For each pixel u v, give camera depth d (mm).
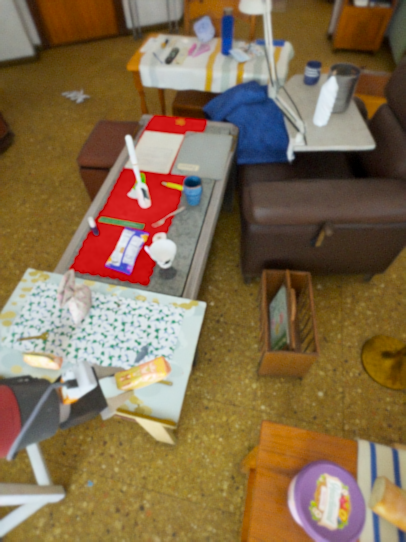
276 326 1557
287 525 584
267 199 1350
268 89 1671
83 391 416
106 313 1014
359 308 1761
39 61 3548
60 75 3349
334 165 1727
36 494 1089
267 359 1393
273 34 3776
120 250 1224
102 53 3613
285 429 673
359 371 1572
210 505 1290
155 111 2908
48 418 415
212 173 1494
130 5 3527
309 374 1571
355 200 1334
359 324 1709
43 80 3300
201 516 1271
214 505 1290
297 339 1608
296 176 1679
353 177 1691
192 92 2207
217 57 1952
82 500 1309
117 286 1069
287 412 1478
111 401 512
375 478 619
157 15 3821
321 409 1480
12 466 1383
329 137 1476
